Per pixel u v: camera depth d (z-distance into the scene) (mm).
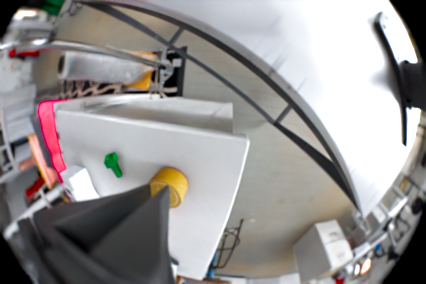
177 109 339
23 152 1820
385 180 54
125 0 61
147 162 126
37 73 1463
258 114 835
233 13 58
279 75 66
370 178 64
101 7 169
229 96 836
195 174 118
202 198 126
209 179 117
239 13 57
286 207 1023
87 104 351
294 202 991
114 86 964
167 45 641
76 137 150
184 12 62
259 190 1011
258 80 767
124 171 139
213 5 57
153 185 102
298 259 922
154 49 791
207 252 171
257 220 1131
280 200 1008
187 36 749
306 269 673
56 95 1269
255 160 936
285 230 1133
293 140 435
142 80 857
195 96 877
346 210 903
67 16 719
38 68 1380
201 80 836
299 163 874
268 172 946
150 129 113
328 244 656
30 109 2014
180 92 885
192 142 109
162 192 74
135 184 142
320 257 611
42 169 568
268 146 886
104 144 134
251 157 935
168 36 766
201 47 762
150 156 122
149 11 85
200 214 136
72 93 1128
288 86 68
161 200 63
